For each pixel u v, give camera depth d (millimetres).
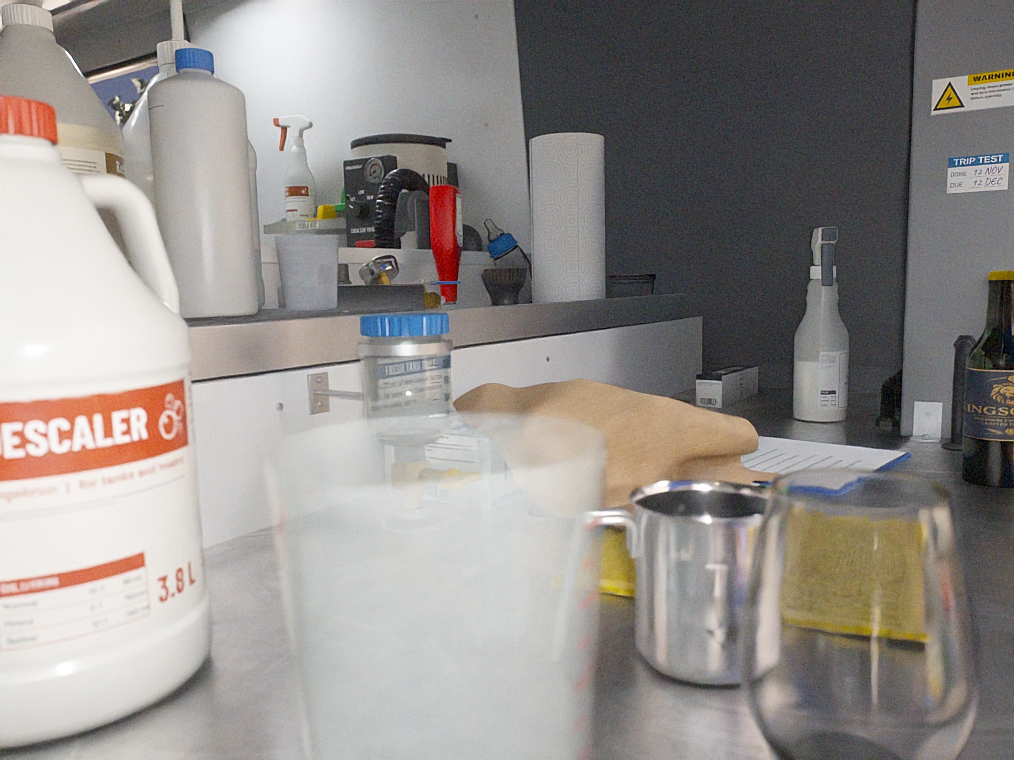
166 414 399
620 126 1565
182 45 897
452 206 1322
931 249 969
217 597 539
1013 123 910
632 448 766
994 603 498
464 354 918
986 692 393
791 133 1401
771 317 1495
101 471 368
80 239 379
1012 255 925
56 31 2338
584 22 1555
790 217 1435
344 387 764
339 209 1824
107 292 376
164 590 399
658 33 1484
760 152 1436
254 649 460
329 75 1926
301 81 1978
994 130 921
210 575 581
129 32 2281
